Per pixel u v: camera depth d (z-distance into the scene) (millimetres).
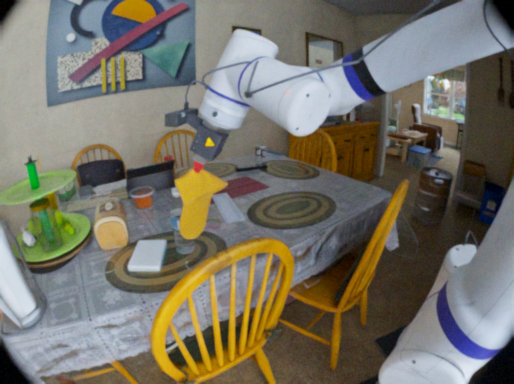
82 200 1204
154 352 499
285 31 2544
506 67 1789
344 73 446
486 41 233
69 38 1316
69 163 1617
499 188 2232
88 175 1478
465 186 2677
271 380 953
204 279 491
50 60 1279
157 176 1320
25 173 1388
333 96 477
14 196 643
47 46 1224
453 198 2843
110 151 1731
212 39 2079
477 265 224
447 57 300
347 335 1281
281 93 394
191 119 563
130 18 1556
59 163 1563
